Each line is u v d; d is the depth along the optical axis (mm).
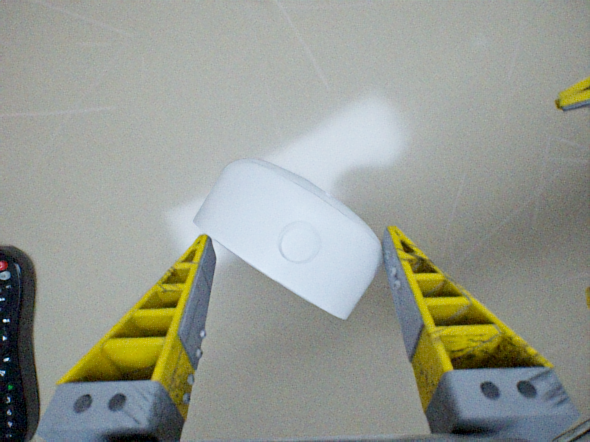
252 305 346
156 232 338
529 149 346
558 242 353
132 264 339
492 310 355
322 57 334
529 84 343
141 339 111
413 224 347
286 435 355
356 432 357
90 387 98
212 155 336
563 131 347
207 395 349
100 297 340
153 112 332
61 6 323
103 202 335
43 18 323
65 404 95
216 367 348
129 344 110
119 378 120
